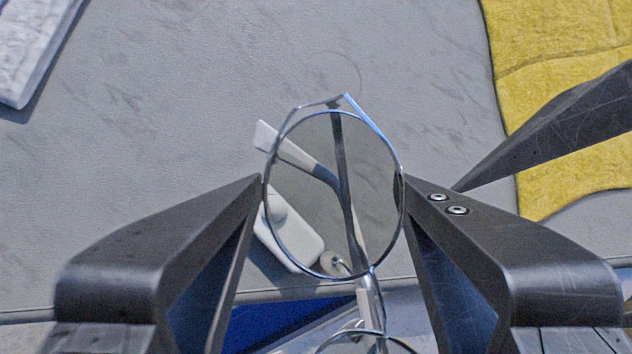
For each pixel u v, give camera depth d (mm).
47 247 361
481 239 83
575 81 432
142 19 399
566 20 442
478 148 415
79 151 376
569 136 117
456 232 91
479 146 415
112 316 73
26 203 365
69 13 389
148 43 396
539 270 71
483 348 99
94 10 396
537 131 120
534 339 68
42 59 380
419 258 120
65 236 364
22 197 365
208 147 388
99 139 379
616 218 419
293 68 407
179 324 106
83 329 73
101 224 368
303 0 419
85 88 384
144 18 400
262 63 405
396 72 418
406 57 421
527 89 425
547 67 431
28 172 368
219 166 386
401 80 417
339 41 416
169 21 402
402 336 428
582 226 414
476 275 82
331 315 458
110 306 72
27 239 360
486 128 419
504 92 422
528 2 438
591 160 421
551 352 66
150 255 79
